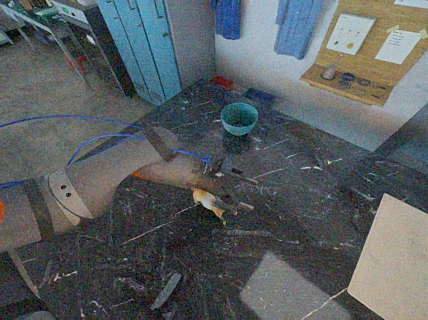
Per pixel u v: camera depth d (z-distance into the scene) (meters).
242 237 0.725
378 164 0.891
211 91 1.283
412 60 0.972
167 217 0.784
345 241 0.702
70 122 2.284
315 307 0.594
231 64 1.742
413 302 0.589
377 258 0.663
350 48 1.059
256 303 0.606
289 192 0.826
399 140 1.271
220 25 1.464
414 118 1.135
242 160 0.937
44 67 3.111
